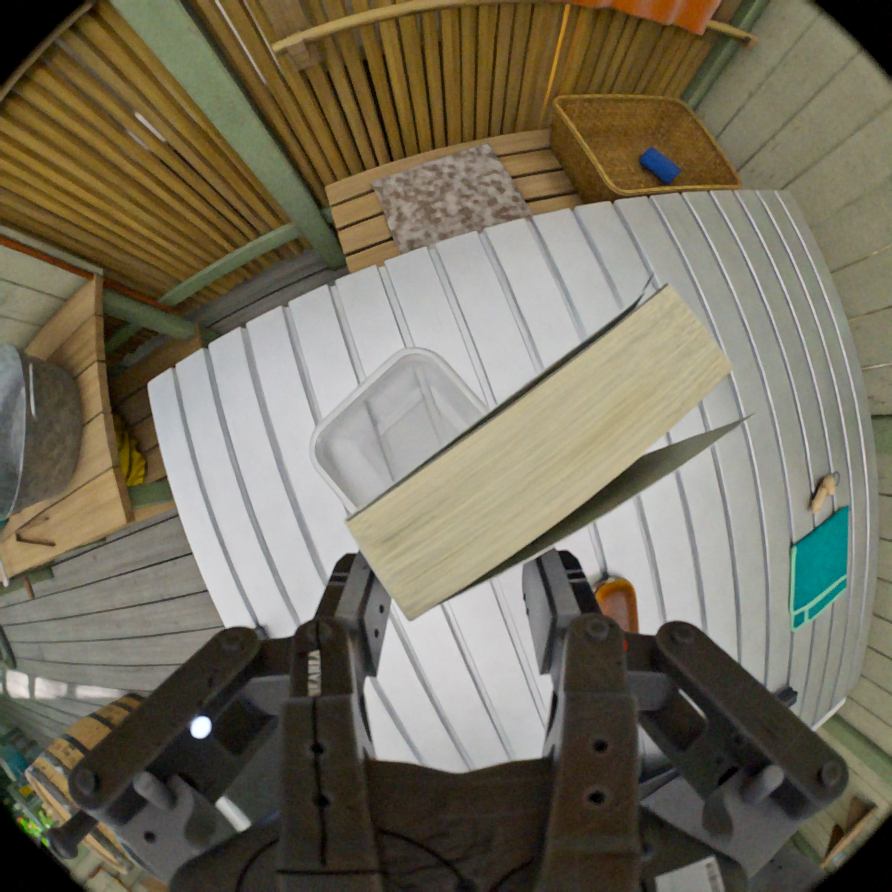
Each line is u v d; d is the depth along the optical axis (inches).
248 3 8.22
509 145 26.72
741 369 15.99
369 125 23.69
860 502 15.72
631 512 16.35
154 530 46.66
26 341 21.18
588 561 16.46
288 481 17.29
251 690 2.51
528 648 16.63
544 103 25.55
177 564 46.61
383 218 27.22
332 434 13.37
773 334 15.85
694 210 15.85
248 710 2.62
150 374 39.36
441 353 16.48
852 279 16.84
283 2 8.82
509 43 17.07
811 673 16.04
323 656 2.60
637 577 16.40
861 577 15.77
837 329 15.59
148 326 31.43
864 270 15.09
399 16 10.93
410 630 16.78
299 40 10.44
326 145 24.20
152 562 46.82
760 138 18.53
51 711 50.76
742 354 15.97
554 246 16.20
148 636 47.53
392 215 26.99
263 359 16.74
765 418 15.99
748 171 22.61
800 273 15.62
